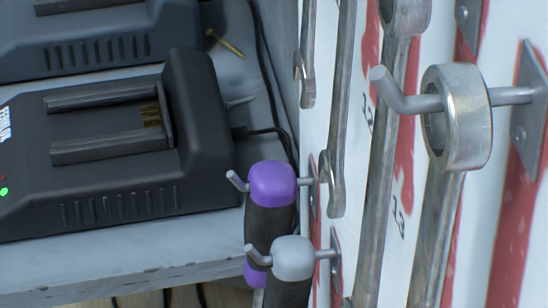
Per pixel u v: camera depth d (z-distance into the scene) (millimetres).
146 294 1304
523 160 391
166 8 1148
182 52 1091
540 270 397
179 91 1058
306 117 805
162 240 1047
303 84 584
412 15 406
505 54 398
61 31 1152
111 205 1033
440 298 421
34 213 1023
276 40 1147
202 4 1257
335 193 547
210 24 1236
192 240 1046
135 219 1050
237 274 1033
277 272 758
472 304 482
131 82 1102
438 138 386
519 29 382
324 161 557
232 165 1029
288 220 813
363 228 499
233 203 1059
